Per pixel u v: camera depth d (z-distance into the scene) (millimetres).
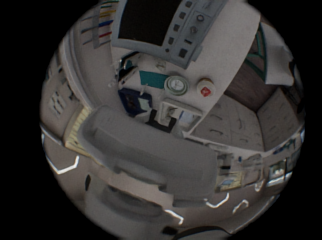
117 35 96
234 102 1068
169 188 60
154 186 2223
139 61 267
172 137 108
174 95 336
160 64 264
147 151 82
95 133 69
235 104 1050
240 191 2030
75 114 1026
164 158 83
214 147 640
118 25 75
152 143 91
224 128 757
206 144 694
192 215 1519
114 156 61
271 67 163
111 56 254
